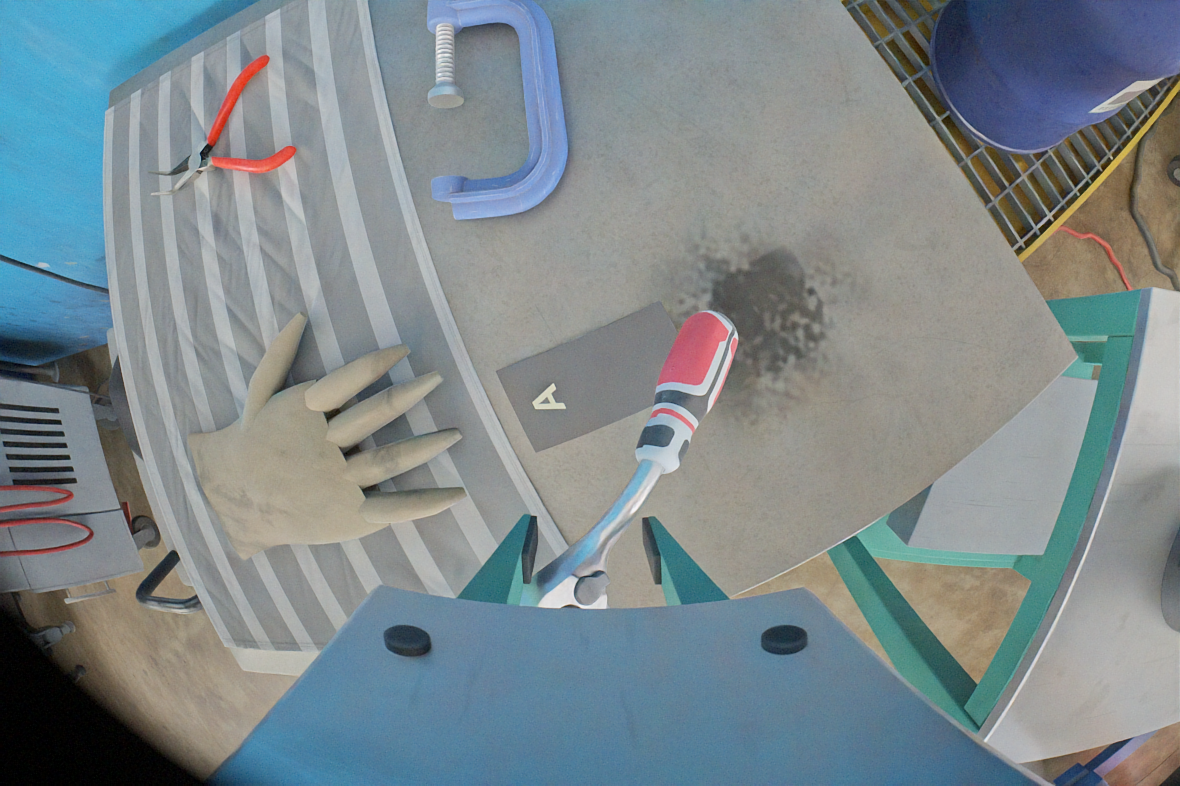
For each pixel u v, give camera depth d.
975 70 0.872
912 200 0.283
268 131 0.289
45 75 0.259
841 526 0.186
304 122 0.295
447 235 0.267
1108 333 0.316
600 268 0.263
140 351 0.189
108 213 0.236
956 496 0.499
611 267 0.263
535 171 0.268
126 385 0.171
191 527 0.128
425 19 0.340
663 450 0.136
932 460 0.203
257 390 0.185
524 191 0.266
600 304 0.253
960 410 0.217
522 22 0.320
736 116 0.310
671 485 0.201
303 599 0.125
